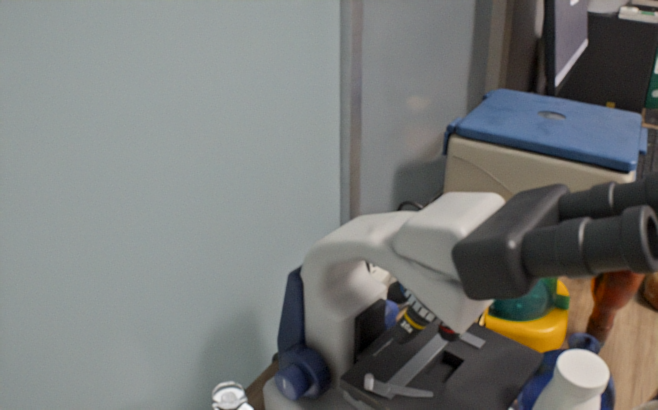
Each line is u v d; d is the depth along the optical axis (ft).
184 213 1.582
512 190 2.582
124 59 1.250
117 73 1.243
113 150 1.294
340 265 1.502
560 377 1.216
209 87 1.540
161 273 1.554
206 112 1.556
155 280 1.538
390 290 1.463
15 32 0.987
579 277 0.929
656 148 4.007
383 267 1.322
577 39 4.184
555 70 3.317
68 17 1.084
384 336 1.643
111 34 1.196
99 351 1.400
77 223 1.248
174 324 1.658
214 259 1.762
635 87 4.844
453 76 3.454
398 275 1.289
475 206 1.208
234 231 1.821
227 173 1.713
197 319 1.756
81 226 1.261
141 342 1.542
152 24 1.295
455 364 1.516
